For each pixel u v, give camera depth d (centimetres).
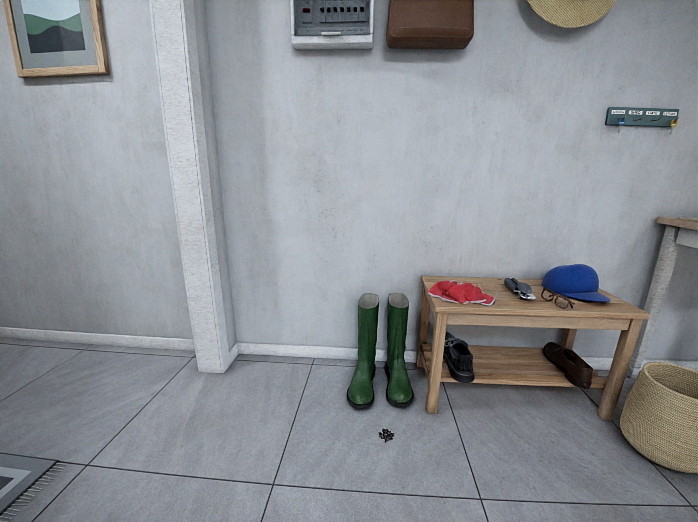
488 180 124.1
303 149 125.7
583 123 116.0
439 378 111.2
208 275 124.7
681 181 118.9
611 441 102.6
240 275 142.8
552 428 108.5
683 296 131.4
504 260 132.6
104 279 148.3
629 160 118.3
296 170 128.2
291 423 110.2
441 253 133.6
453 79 115.1
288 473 91.2
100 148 131.0
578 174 121.1
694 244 109.8
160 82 106.0
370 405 117.8
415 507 81.9
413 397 121.6
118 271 146.6
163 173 132.2
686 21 104.4
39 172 135.8
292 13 107.3
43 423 106.1
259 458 96.0
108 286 149.2
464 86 115.5
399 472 92.1
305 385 130.8
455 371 114.5
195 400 120.3
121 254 144.0
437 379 111.3
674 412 86.1
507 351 133.5
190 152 111.8
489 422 111.4
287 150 126.2
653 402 90.7
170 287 147.0
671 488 85.7
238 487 86.6
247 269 141.7
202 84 114.7
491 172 123.2
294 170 128.2
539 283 126.8
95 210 138.9
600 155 118.6
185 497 83.2
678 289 130.8
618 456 96.7
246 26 114.8
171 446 99.3
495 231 129.5
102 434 102.8
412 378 136.1
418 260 135.2
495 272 134.3
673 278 129.6
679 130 114.1
